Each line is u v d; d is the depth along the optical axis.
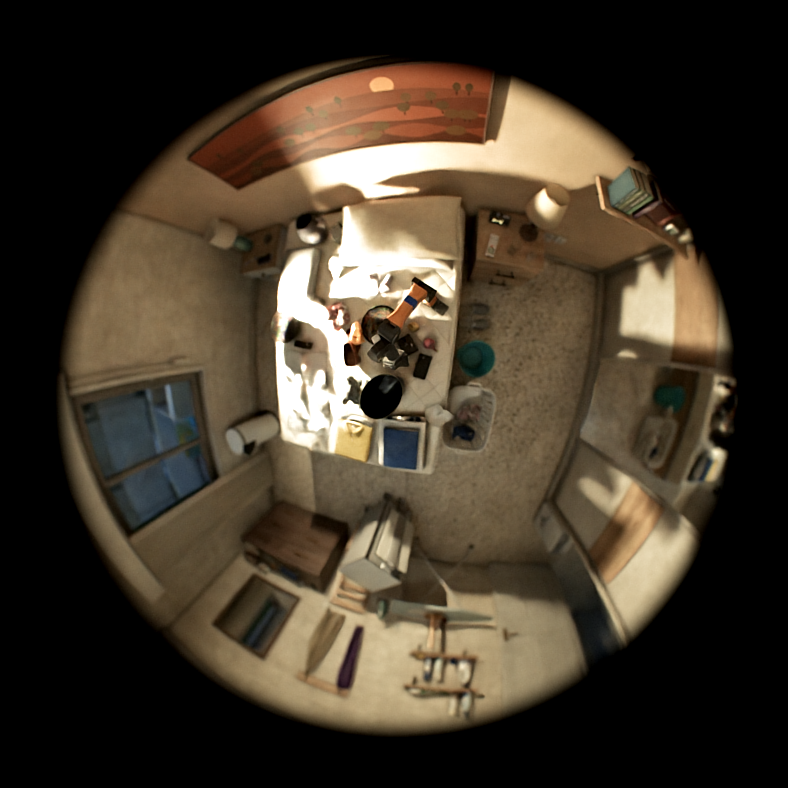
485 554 2.153
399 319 0.721
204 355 1.506
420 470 1.279
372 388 1.180
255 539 1.864
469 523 2.081
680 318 0.536
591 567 0.888
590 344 1.421
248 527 2.151
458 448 1.643
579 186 0.523
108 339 0.630
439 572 2.162
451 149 0.565
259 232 1.269
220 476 1.801
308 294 1.204
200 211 0.815
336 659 1.043
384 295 1.182
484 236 1.004
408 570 2.185
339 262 1.007
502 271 1.145
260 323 2.053
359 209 0.860
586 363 1.468
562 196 0.580
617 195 0.370
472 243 1.255
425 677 0.894
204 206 0.780
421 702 0.673
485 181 0.731
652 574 0.418
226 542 1.755
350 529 2.478
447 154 0.600
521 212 0.901
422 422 1.211
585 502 1.253
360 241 0.905
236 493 1.872
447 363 1.204
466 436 1.724
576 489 1.414
